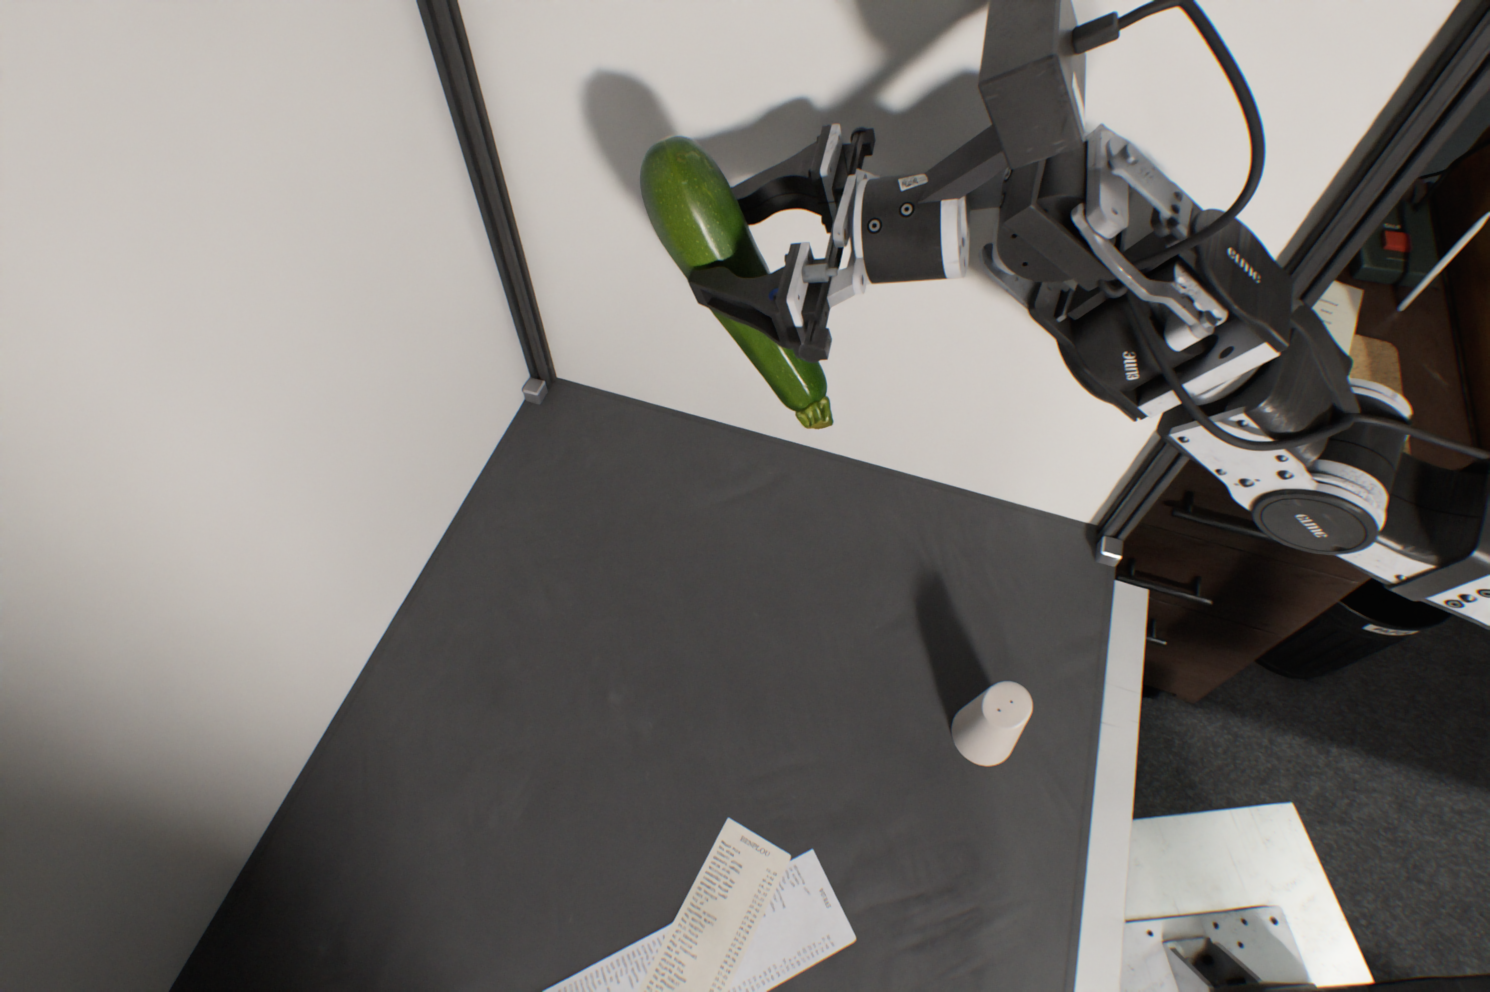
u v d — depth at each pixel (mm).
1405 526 450
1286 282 419
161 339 434
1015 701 607
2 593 390
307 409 554
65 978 489
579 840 631
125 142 387
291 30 459
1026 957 586
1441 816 1491
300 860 626
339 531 624
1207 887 1004
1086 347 451
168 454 458
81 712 449
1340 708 1599
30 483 388
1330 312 1115
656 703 688
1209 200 496
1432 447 1001
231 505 513
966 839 629
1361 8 397
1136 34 438
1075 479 734
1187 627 1372
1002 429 714
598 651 714
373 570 682
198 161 426
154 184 407
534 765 662
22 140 345
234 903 610
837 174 485
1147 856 1024
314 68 482
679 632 722
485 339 754
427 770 661
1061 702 685
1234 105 450
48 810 446
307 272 520
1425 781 1524
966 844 627
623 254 699
